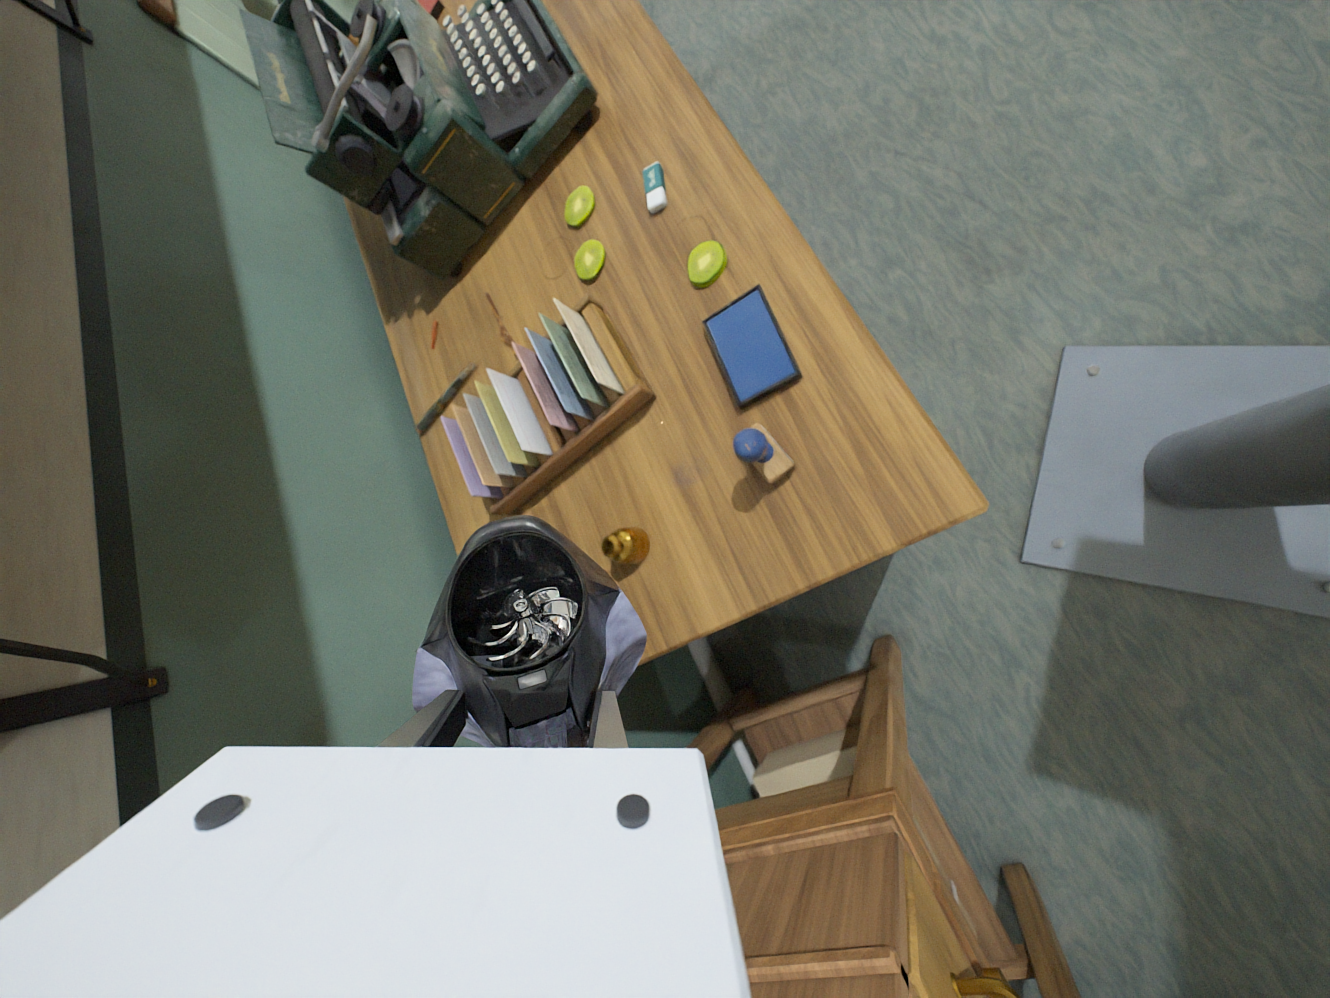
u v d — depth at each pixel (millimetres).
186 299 581
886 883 310
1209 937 775
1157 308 844
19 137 521
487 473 558
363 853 69
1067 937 862
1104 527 855
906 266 1049
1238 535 773
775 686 1147
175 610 427
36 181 513
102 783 346
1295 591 740
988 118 986
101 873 65
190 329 567
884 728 559
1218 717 783
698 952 58
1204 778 787
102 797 343
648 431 531
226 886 64
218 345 585
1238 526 774
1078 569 870
